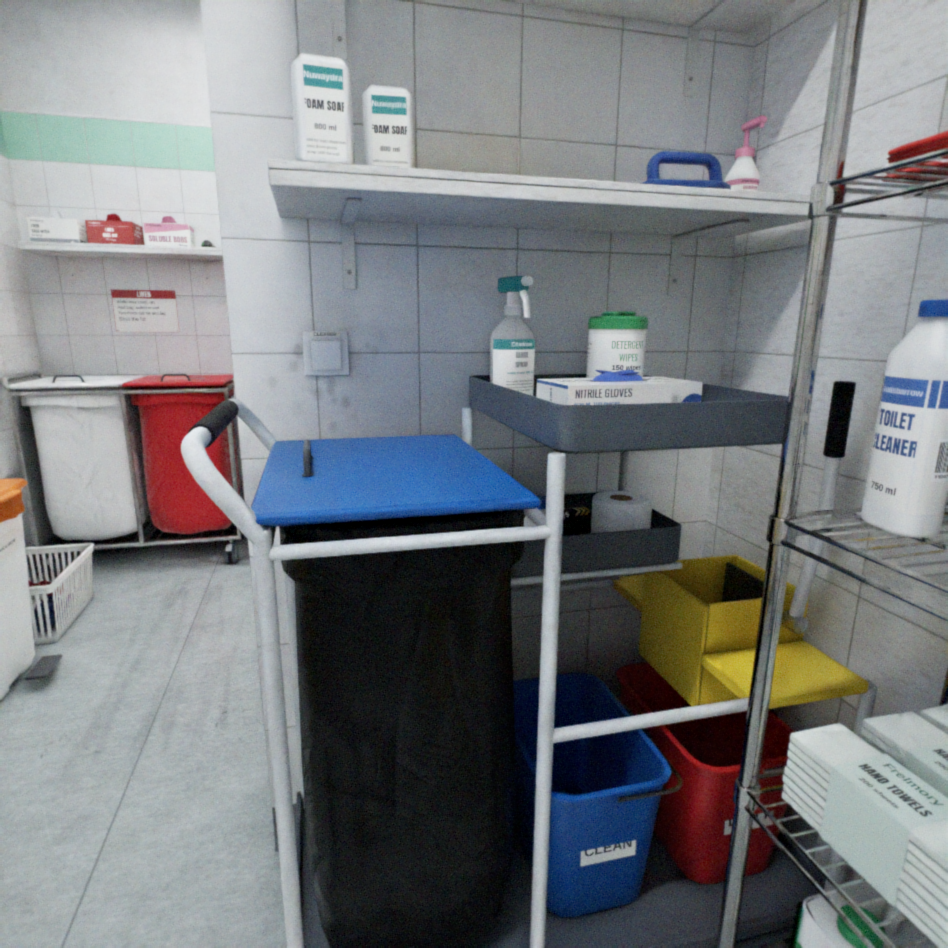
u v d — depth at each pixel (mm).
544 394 994
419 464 929
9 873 1326
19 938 1185
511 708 910
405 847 865
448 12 1087
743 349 1315
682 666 1104
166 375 2817
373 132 995
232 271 1102
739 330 1324
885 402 683
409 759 834
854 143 1023
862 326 1027
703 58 1215
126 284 3103
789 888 1119
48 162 2906
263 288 1121
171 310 3178
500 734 887
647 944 1016
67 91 2867
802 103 1124
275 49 1038
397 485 805
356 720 809
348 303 1163
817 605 1155
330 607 773
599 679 1296
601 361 1112
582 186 950
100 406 2756
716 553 1445
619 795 994
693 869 1121
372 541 716
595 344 1116
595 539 1047
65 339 3096
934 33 885
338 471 881
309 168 852
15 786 1575
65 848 1390
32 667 2123
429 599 790
